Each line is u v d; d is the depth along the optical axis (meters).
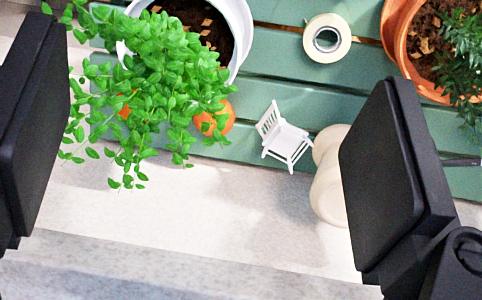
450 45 0.485
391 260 0.103
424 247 0.095
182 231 0.550
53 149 0.112
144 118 0.386
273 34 0.595
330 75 0.609
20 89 0.087
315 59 0.583
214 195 0.624
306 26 0.576
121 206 0.577
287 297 0.427
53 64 0.099
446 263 0.087
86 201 0.577
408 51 0.491
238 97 0.634
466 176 0.648
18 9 1.299
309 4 0.576
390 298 0.104
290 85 0.623
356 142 0.125
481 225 0.642
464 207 0.678
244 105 0.638
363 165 0.119
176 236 0.541
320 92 0.620
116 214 0.562
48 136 0.105
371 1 0.567
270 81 0.626
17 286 0.441
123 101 0.402
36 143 0.095
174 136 0.378
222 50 0.510
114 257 0.444
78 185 0.604
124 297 0.433
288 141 0.607
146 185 0.624
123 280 0.425
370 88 0.611
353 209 0.121
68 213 0.552
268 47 0.602
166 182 0.637
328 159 0.512
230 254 0.525
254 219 0.588
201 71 0.405
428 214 0.092
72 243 0.453
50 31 0.100
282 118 0.605
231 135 0.658
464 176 0.648
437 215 0.091
